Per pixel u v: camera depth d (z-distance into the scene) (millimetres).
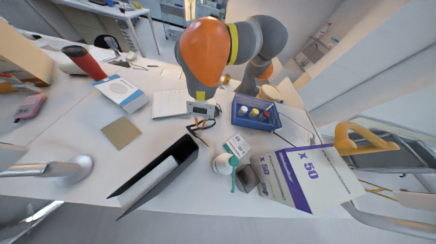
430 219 1621
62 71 483
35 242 721
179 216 1006
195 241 930
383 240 1277
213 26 179
